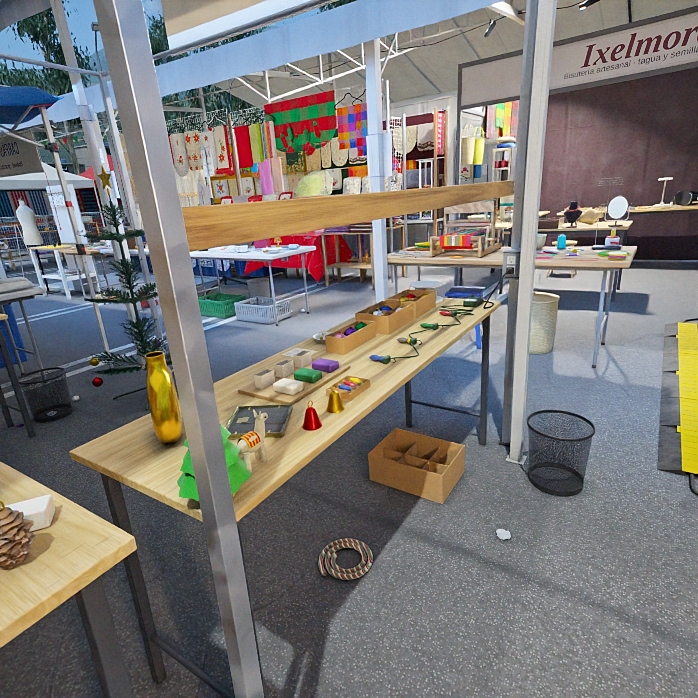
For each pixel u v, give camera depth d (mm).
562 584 1540
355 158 8406
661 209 5795
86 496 2185
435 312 2038
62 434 2803
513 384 2096
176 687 1309
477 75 4834
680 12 3896
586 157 6734
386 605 1502
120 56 509
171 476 954
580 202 6940
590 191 6828
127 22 504
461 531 1792
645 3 7095
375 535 1800
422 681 1274
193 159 7969
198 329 627
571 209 4826
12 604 540
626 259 2918
